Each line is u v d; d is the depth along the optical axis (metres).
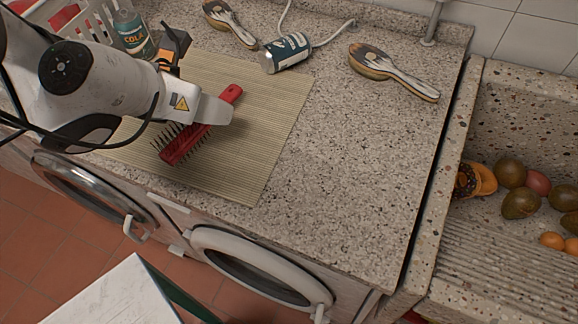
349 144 0.728
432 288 0.593
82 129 0.487
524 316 0.562
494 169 0.983
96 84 0.443
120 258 1.567
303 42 0.812
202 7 0.942
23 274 1.554
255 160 0.717
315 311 1.019
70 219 1.681
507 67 0.840
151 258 1.558
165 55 0.599
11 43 0.456
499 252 0.766
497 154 0.999
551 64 0.815
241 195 0.677
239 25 0.893
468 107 0.785
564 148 0.888
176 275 1.513
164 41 0.600
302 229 0.638
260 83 0.828
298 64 0.858
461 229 0.827
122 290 0.661
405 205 0.651
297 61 0.831
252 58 0.879
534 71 0.828
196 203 0.678
